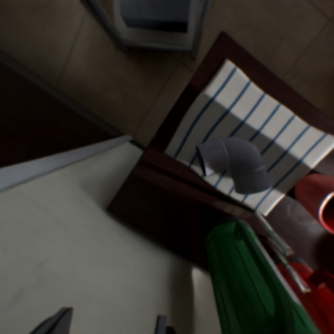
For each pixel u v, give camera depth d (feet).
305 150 1.232
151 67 3.613
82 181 1.673
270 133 1.210
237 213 1.404
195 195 1.377
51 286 0.862
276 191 1.331
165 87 3.709
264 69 1.104
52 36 3.556
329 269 1.509
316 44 3.378
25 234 0.985
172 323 1.065
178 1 2.619
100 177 1.922
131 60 3.595
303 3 3.224
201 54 3.500
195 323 1.157
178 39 3.030
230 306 0.818
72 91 3.828
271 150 1.244
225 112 1.186
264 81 1.123
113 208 1.449
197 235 1.483
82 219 1.298
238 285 0.858
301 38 3.359
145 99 3.799
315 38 3.353
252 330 0.690
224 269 0.987
